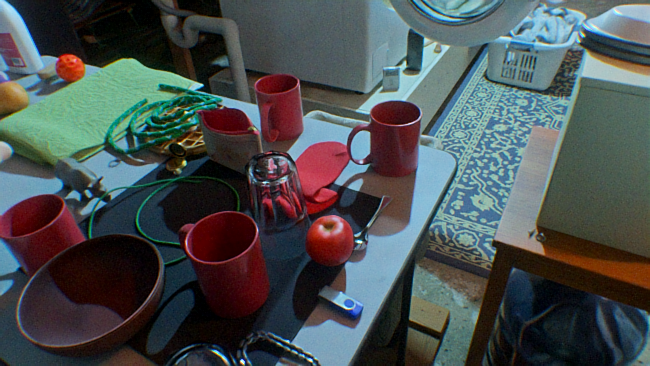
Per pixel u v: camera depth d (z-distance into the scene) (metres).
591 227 0.610
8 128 0.819
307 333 0.491
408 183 0.688
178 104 0.911
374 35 1.645
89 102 0.936
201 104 0.843
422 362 1.219
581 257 0.601
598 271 0.581
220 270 0.455
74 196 0.711
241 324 0.502
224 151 0.695
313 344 0.480
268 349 0.475
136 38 2.670
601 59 0.536
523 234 0.642
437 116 2.290
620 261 0.591
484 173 1.887
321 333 0.490
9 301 0.548
